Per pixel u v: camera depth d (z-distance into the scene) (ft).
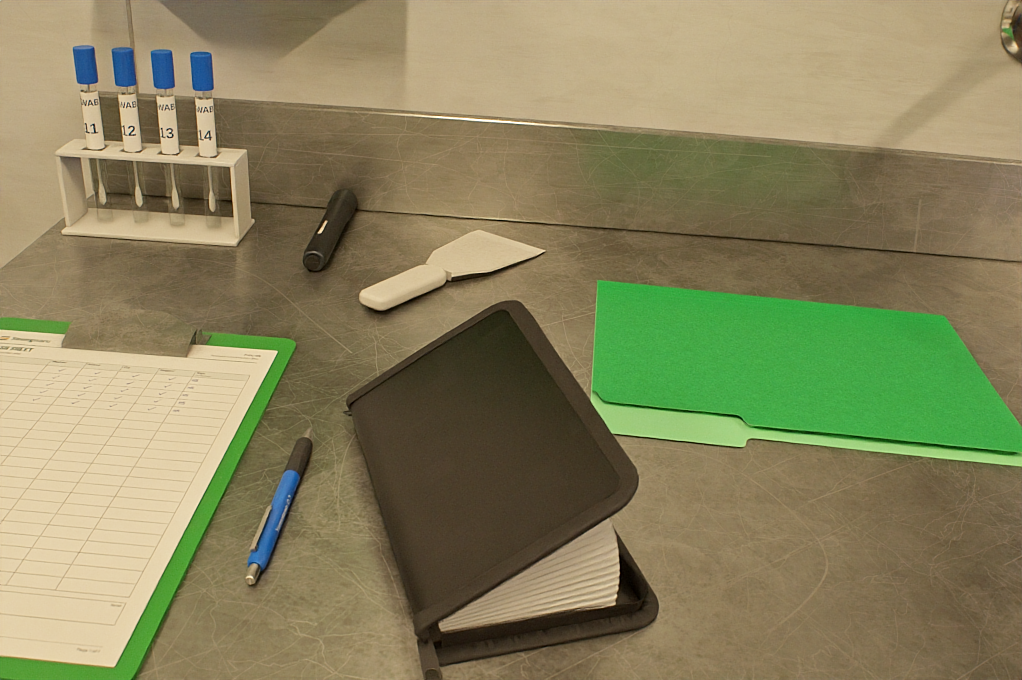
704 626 1.573
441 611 1.416
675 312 2.584
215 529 1.707
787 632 1.571
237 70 2.983
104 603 1.510
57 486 1.760
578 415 1.600
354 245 2.866
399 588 1.608
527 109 3.007
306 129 2.994
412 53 2.939
